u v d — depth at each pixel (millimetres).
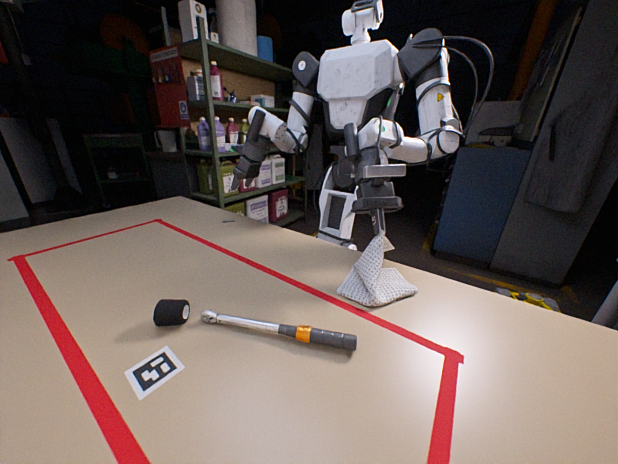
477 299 553
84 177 5334
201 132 1834
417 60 703
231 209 2090
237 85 2239
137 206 1141
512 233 1866
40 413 318
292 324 471
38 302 515
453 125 709
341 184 964
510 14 10135
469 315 504
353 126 614
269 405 332
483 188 1881
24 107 2794
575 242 1684
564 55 1466
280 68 2062
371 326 470
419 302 539
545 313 514
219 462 275
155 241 798
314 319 485
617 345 440
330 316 493
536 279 1875
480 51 10979
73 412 320
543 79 1590
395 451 288
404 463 277
